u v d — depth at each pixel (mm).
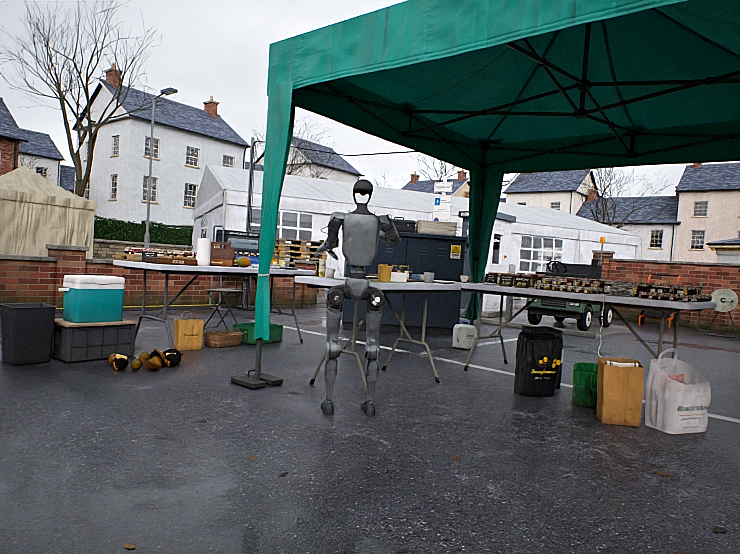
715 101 4201
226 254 4775
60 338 3859
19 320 3581
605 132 5018
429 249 6682
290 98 3304
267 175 3451
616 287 3679
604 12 2153
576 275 8340
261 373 3685
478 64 4084
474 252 5858
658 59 3978
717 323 10115
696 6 3143
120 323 4042
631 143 4817
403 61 2770
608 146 5013
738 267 9916
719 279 10102
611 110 4619
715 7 3046
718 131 4457
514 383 3798
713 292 9167
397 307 6682
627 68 4130
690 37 3783
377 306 2989
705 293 10242
